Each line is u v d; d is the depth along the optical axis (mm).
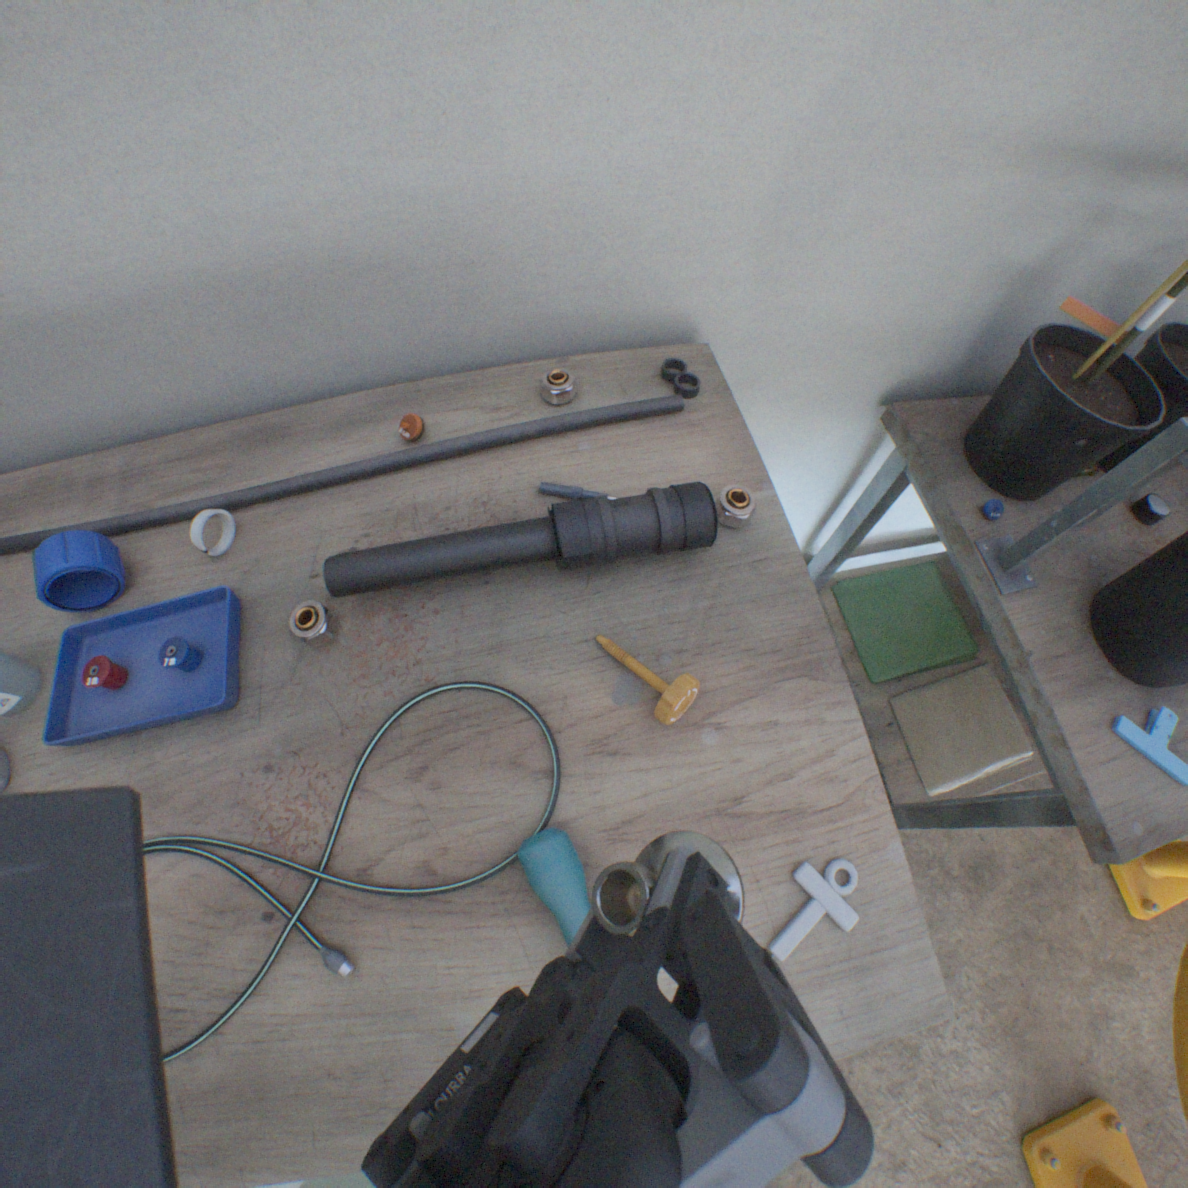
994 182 404
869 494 798
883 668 1022
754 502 401
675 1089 87
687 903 133
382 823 316
